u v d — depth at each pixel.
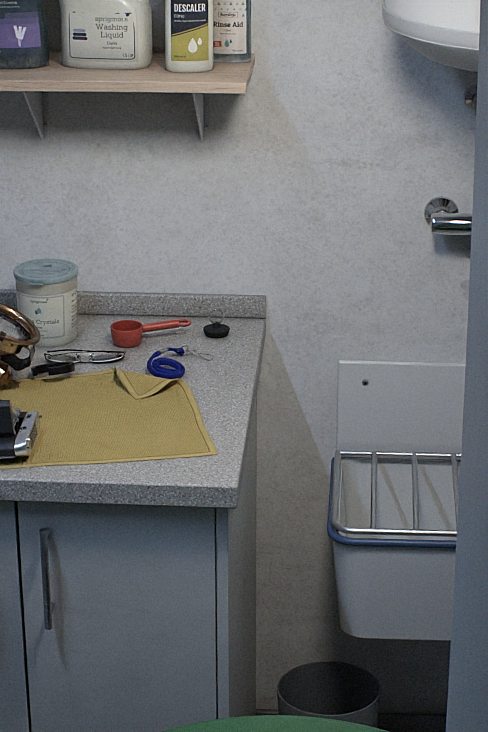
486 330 0.462
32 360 3.157
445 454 3.406
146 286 3.353
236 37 3.087
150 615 2.835
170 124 3.236
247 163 3.254
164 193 3.284
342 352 3.379
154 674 2.875
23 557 2.810
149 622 2.839
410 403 3.395
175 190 3.281
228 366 3.135
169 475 2.744
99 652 2.865
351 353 3.378
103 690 2.892
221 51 3.098
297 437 3.448
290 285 3.336
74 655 2.870
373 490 3.263
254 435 3.380
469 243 3.286
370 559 3.144
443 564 3.140
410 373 3.372
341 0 3.135
